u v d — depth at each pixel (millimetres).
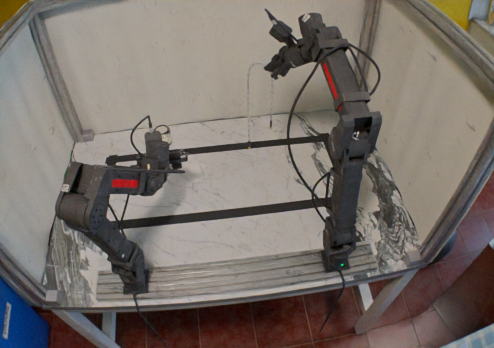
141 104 1328
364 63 1256
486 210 1918
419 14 793
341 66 720
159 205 1146
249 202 1143
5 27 800
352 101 684
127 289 899
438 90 845
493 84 569
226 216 1109
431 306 1549
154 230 1080
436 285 1624
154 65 1211
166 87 1287
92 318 1583
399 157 1128
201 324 1573
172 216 1115
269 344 1497
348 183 769
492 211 1906
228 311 1616
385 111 1189
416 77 947
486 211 1911
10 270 732
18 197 896
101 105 1307
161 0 1042
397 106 1086
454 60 749
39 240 986
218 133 1372
